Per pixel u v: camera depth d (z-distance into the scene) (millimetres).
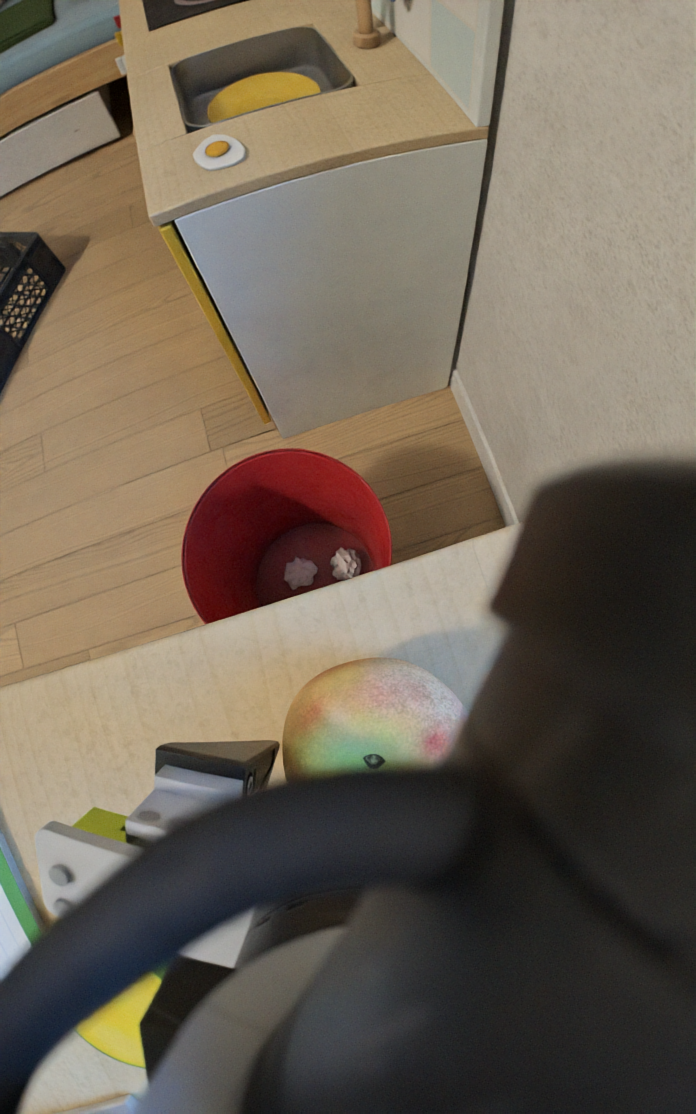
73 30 862
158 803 131
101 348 1114
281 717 236
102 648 991
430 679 191
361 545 975
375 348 813
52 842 112
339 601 243
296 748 180
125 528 1029
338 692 182
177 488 1033
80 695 246
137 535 1024
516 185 468
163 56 510
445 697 186
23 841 235
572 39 263
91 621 1003
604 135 301
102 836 116
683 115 218
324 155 439
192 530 712
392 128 440
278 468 755
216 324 647
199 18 527
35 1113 197
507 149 447
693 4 151
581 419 548
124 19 555
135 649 249
